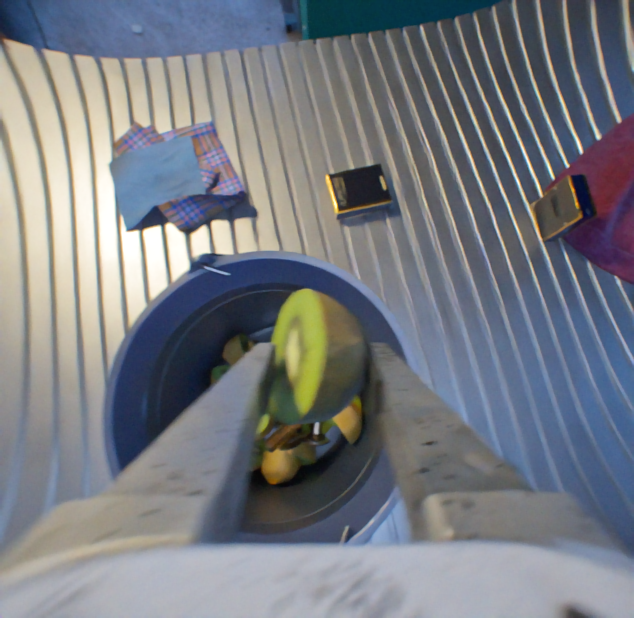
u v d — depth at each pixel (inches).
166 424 16.07
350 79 28.12
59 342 22.23
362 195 24.39
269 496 17.52
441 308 23.93
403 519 20.77
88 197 24.67
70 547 2.42
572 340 23.84
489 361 23.23
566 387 23.06
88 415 21.30
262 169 25.79
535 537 2.44
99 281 23.58
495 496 2.74
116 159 24.85
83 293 23.04
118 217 24.91
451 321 23.75
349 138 26.76
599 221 25.23
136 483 3.01
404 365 5.32
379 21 45.68
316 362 5.22
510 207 26.02
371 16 45.08
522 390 22.88
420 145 26.91
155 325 14.45
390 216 25.38
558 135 27.82
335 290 15.50
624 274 25.01
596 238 25.11
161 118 26.47
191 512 2.59
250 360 5.47
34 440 20.89
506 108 28.22
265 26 70.51
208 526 2.55
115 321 22.72
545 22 30.12
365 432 17.92
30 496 20.30
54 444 20.95
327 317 5.47
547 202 24.38
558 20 30.14
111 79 27.05
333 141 26.63
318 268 14.85
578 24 30.03
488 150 27.13
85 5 68.34
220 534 2.85
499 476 3.11
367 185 24.59
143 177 24.57
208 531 2.54
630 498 21.74
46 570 2.37
